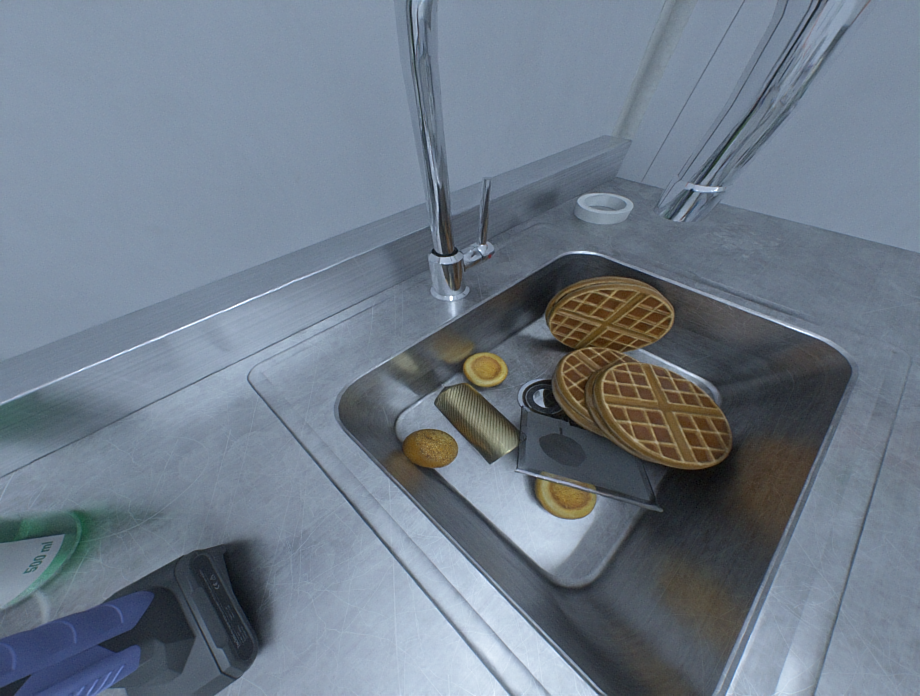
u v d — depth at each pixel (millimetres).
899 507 223
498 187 429
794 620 183
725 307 374
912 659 173
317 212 320
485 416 377
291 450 258
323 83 245
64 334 253
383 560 207
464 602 190
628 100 547
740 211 518
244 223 281
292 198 293
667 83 512
